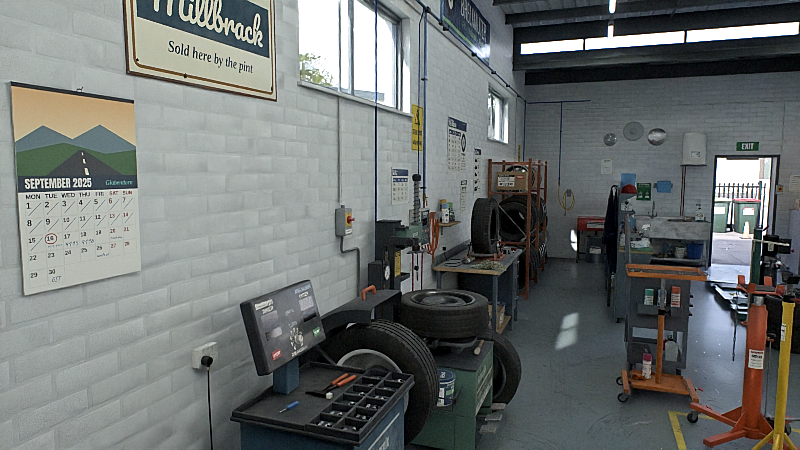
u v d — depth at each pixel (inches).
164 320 81.14
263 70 101.95
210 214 89.93
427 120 199.30
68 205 65.19
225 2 91.07
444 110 220.15
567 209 441.37
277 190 108.36
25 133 60.00
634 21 349.84
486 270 202.38
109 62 70.44
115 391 73.26
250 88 98.41
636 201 424.35
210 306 90.74
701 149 392.82
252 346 83.30
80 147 66.40
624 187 253.45
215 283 91.69
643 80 415.00
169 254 81.58
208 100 88.37
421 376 100.18
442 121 218.14
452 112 231.99
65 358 66.15
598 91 427.12
